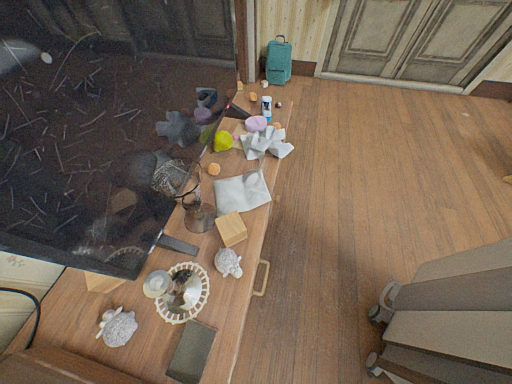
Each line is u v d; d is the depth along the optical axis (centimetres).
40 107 19.2
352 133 160.3
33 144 19.2
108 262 31.3
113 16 24.4
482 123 166.5
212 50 51.4
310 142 154.5
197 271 45.8
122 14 25.5
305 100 187.9
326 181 132.6
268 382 76.8
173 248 45.2
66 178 22.8
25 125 18.4
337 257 103.9
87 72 22.8
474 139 155.3
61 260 24.1
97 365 34.6
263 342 83.9
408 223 114.7
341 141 154.9
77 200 24.5
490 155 145.3
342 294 94.0
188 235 50.9
